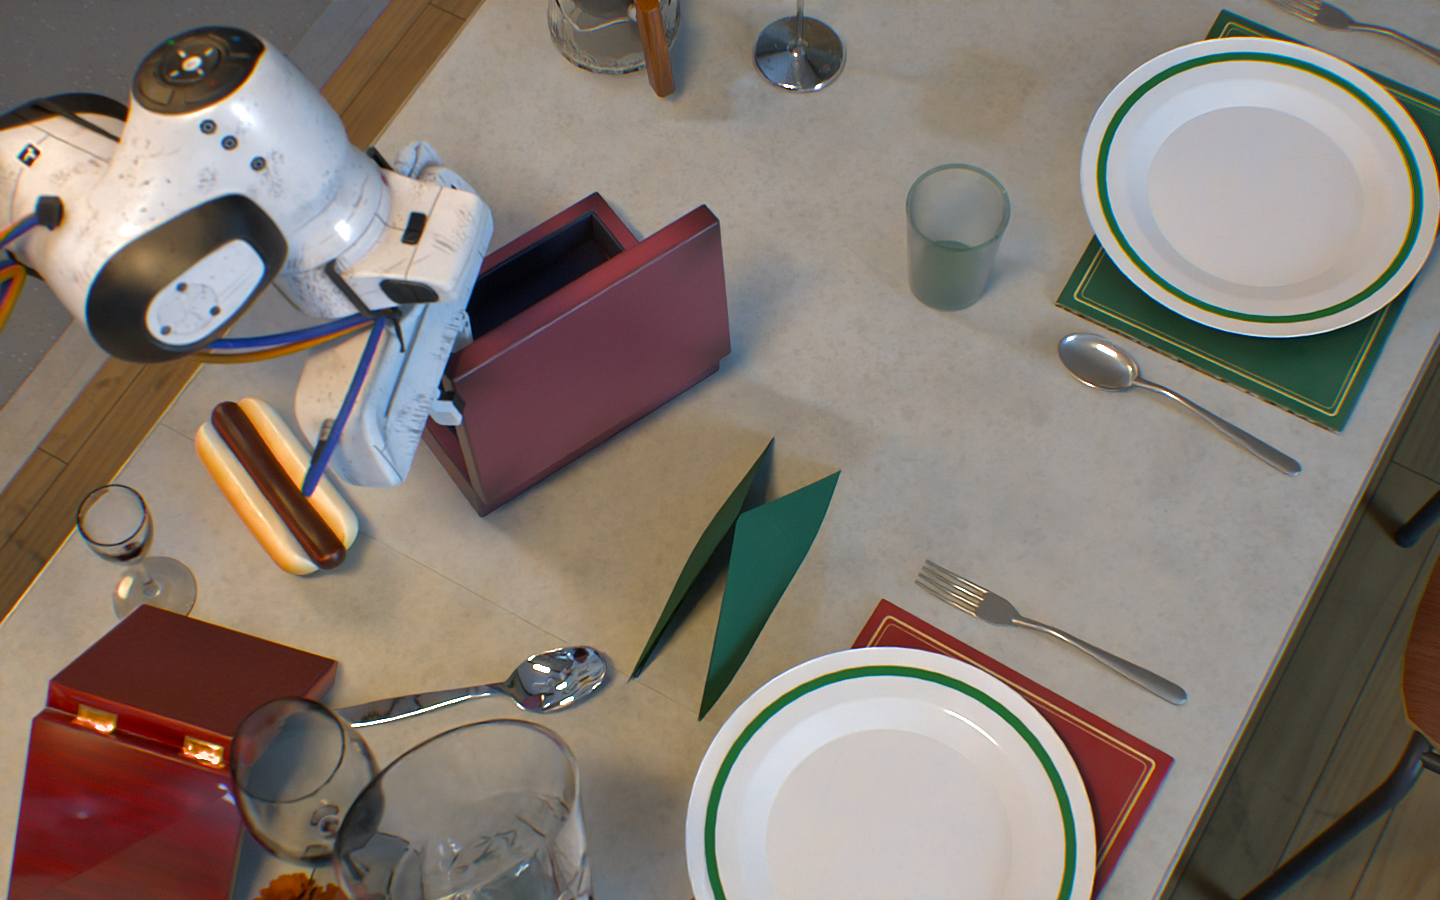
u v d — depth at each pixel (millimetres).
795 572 1608
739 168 1758
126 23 2739
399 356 1391
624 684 1573
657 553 1616
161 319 1245
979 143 1767
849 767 1534
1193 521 1625
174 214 1232
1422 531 2391
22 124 1298
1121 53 1804
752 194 1748
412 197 1332
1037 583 1604
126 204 1229
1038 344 1689
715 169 1758
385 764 1548
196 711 1458
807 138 1770
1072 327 1695
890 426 1660
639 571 1610
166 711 1450
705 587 1604
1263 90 1767
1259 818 2298
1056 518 1626
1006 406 1666
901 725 1545
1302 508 1629
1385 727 2340
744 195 1747
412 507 1633
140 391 2519
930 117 1778
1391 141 1738
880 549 1617
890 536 1621
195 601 1602
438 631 1591
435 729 1559
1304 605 1597
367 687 1573
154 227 1229
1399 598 2403
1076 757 1543
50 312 2564
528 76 1797
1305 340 1683
